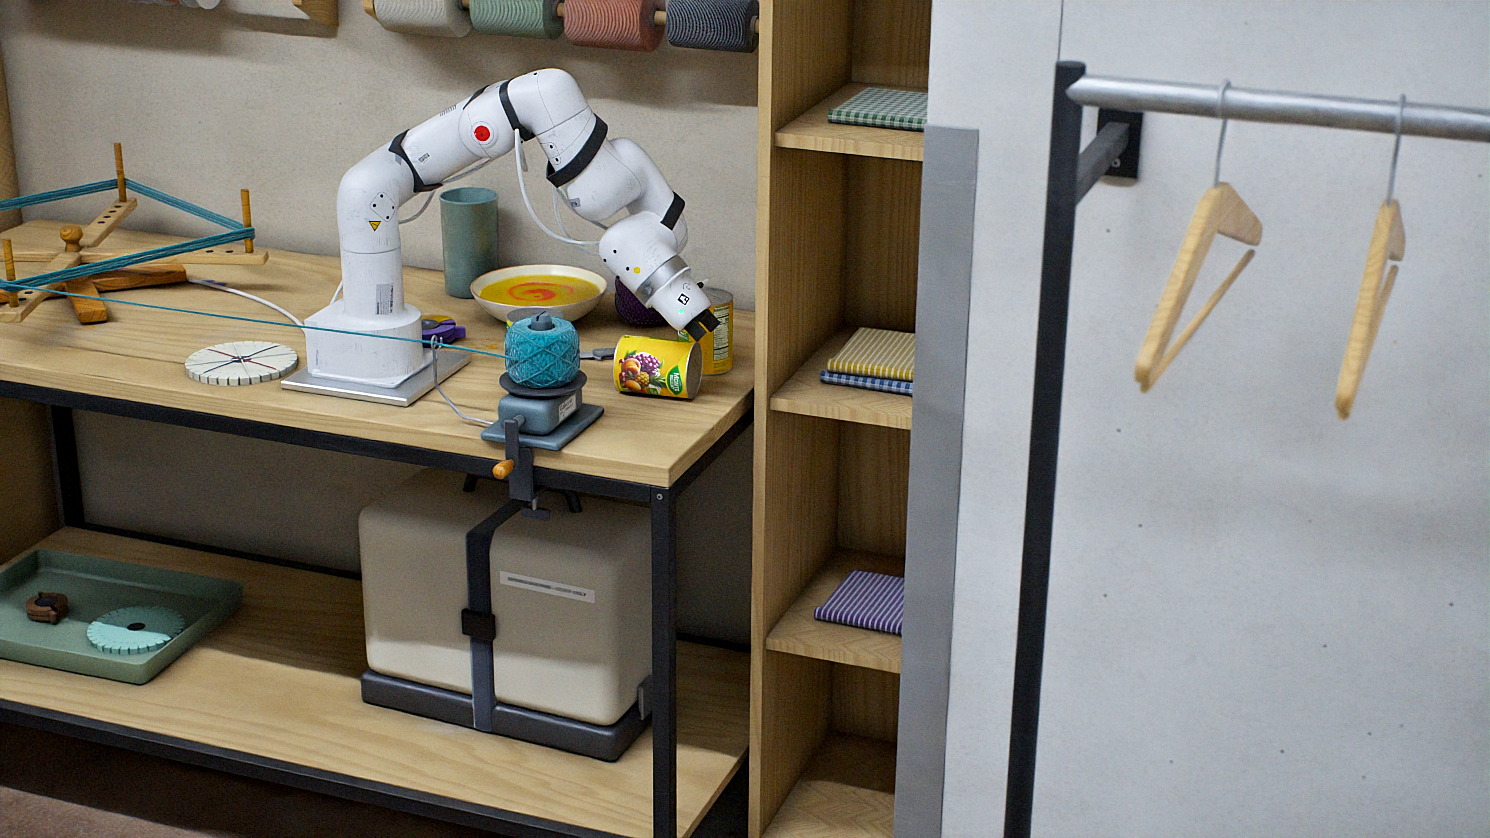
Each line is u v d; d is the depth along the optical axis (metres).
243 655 3.276
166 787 3.289
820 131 2.659
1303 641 1.993
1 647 3.241
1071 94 1.629
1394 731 1.993
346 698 3.153
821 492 3.081
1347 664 1.986
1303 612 1.983
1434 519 1.907
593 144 2.643
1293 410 1.918
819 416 2.770
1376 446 1.902
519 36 2.996
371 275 2.754
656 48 3.028
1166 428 1.967
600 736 2.975
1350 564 1.950
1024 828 1.881
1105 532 2.026
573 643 2.943
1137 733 2.090
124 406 2.832
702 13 2.869
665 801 2.741
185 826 3.187
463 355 2.891
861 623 2.941
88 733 3.073
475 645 3.007
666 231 2.706
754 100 3.003
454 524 2.979
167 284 3.206
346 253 2.754
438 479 3.123
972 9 1.893
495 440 2.627
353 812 3.228
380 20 3.038
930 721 2.169
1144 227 1.907
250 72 3.286
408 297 3.159
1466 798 1.990
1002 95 1.911
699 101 3.033
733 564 3.288
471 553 2.953
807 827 3.060
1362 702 1.994
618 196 2.667
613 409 2.739
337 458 3.490
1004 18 1.886
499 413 2.623
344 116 3.254
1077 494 2.023
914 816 2.217
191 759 3.017
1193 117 1.857
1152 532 2.009
